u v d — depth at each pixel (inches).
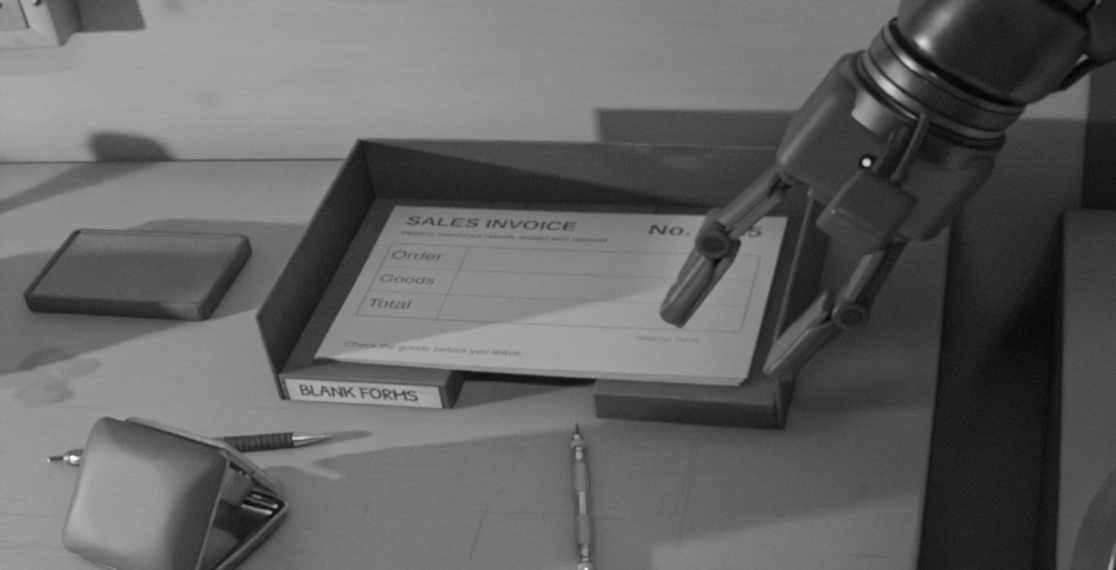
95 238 46.53
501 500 37.78
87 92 48.53
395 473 38.96
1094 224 42.25
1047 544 40.59
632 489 37.28
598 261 41.26
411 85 45.70
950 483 50.95
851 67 29.13
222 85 47.23
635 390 38.21
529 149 42.51
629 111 44.56
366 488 38.80
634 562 35.86
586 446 38.43
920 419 37.10
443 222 43.37
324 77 46.21
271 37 45.68
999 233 44.21
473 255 42.26
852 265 40.99
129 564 36.76
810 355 32.64
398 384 39.89
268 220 46.49
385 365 40.31
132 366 43.27
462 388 40.48
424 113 46.26
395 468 39.07
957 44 27.15
